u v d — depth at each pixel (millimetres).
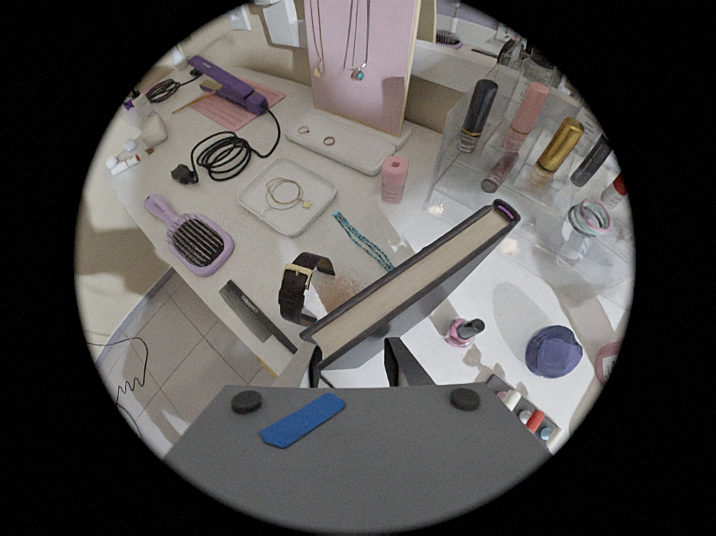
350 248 332
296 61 480
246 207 357
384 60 307
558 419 223
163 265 1137
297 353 113
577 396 229
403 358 107
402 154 398
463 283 298
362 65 330
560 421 221
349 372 266
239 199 368
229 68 638
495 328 272
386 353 126
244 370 986
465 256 104
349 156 390
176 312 1118
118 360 1030
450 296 293
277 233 352
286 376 91
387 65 310
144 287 1102
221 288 322
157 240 367
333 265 323
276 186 383
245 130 463
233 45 542
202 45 607
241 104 481
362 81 349
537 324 269
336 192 362
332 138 409
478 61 264
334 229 347
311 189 376
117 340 1075
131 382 982
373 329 91
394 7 246
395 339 131
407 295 98
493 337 268
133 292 1060
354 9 272
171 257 350
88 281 831
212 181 410
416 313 141
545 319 270
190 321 1095
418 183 370
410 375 91
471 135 223
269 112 450
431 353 268
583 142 209
